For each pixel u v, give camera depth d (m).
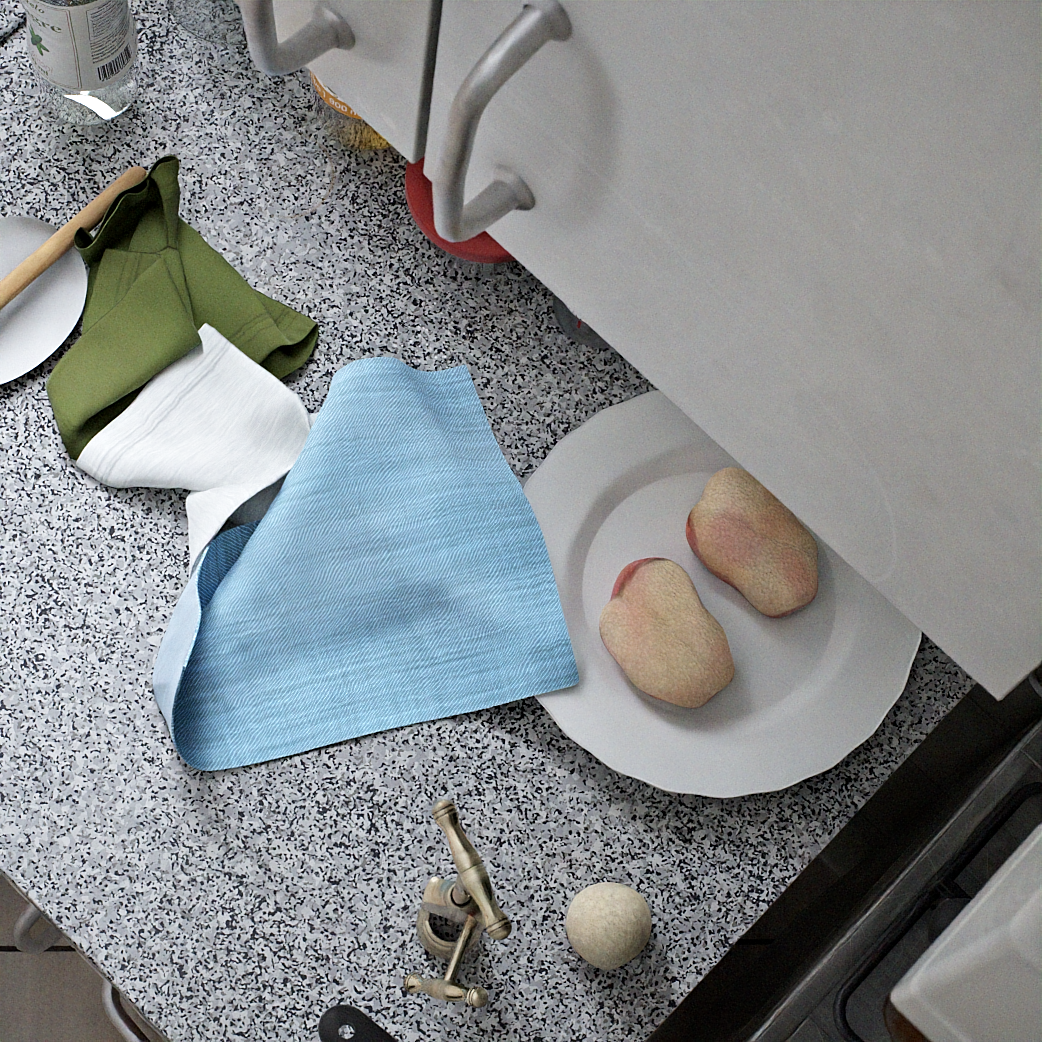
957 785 1.701
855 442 0.850
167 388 1.503
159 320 1.503
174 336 1.501
